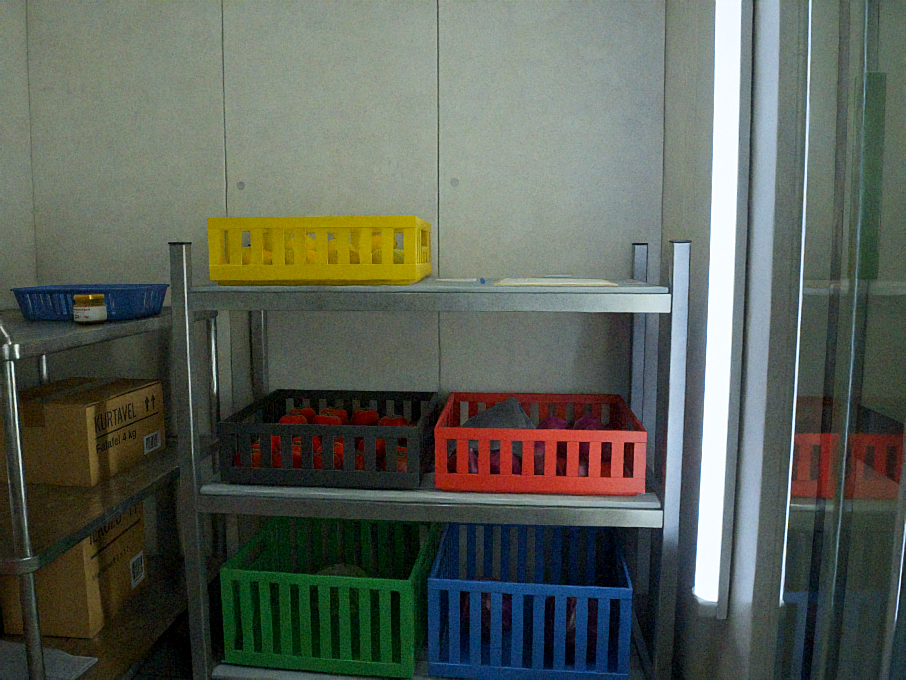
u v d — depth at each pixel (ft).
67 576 4.723
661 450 5.553
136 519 5.456
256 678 4.759
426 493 4.562
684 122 4.845
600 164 5.580
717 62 3.468
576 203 5.632
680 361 4.213
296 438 5.170
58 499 4.445
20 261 5.906
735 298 3.510
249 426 4.628
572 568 5.723
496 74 5.575
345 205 5.802
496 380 5.851
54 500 4.425
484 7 5.525
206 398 6.101
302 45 5.687
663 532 4.340
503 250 5.726
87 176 5.977
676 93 5.083
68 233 6.050
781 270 3.169
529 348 5.796
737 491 3.634
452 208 5.726
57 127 5.953
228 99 5.792
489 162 5.658
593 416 5.264
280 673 4.808
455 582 4.637
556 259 5.696
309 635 4.764
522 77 5.559
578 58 5.504
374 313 5.881
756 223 3.384
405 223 4.406
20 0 5.791
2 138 5.647
